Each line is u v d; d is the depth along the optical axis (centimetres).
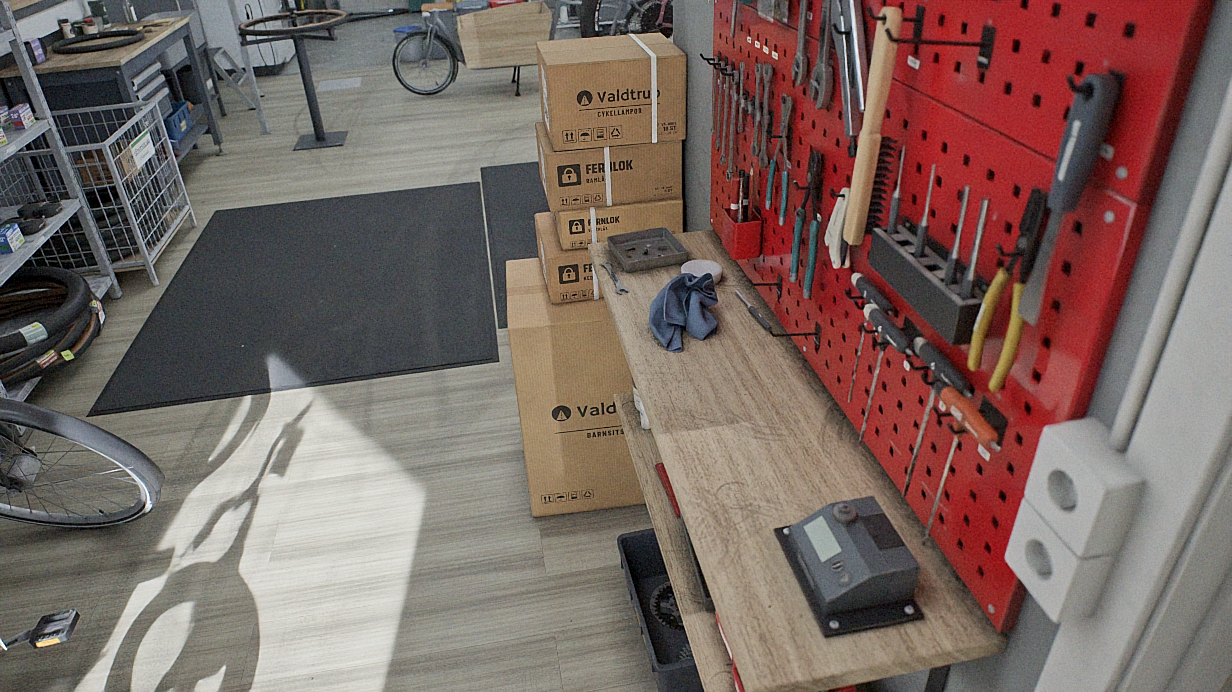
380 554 226.6
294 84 710.3
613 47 197.1
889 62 86.9
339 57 796.3
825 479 111.0
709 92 175.3
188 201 431.0
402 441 269.9
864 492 108.5
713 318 144.6
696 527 104.4
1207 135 55.4
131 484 256.5
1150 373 62.2
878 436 110.7
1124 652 68.6
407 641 200.9
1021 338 76.6
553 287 209.0
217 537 234.7
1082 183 63.6
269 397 295.4
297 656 198.2
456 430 273.8
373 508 242.7
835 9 102.2
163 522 241.0
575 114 190.7
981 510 87.3
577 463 227.7
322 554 227.4
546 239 213.9
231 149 556.1
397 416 282.0
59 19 447.4
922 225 86.9
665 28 364.3
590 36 366.4
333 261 390.9
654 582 213.3
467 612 208.0
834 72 109.1
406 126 581.8
